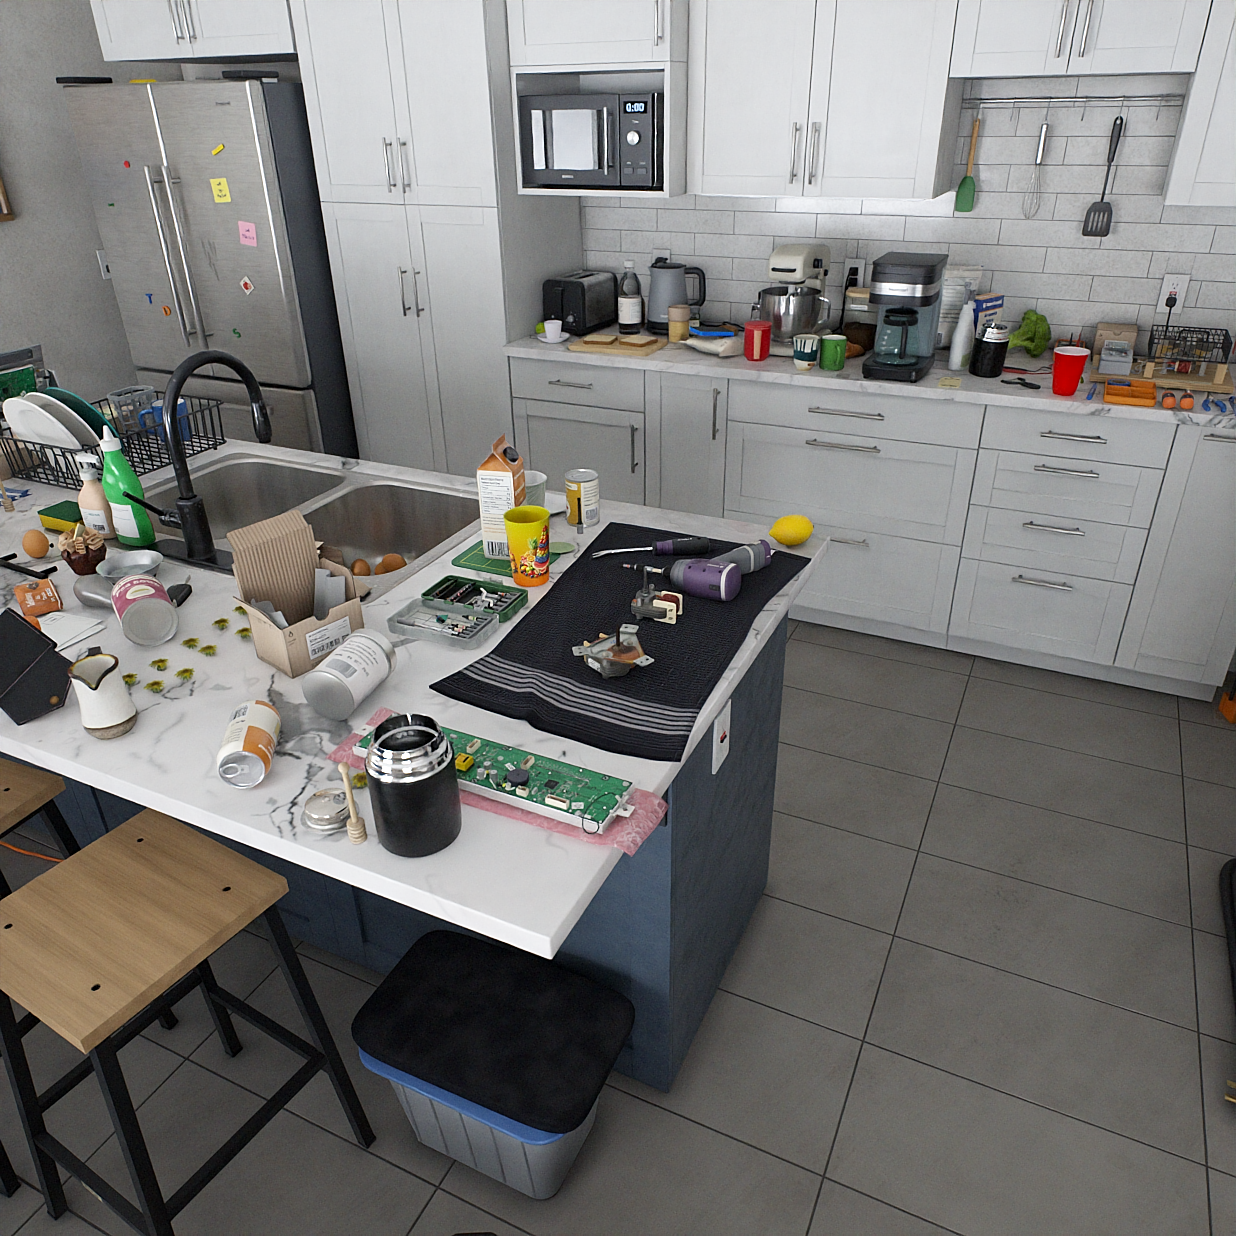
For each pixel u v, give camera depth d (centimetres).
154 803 121.5
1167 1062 187.4
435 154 321.9
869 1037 193.4
